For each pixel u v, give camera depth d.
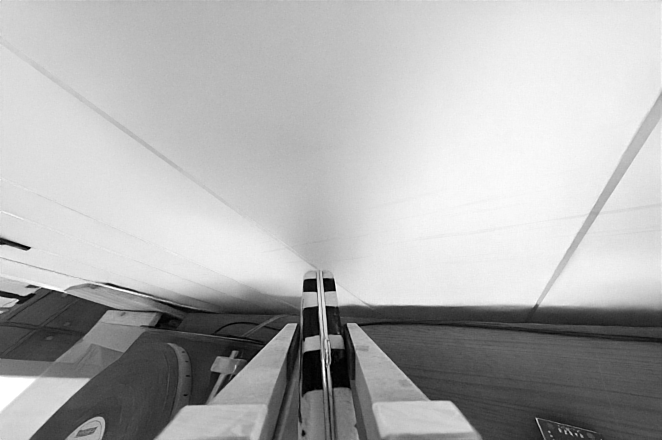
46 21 0.067
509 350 0.190
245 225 0.158
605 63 0.057
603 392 0.149
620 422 0.137
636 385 0.146
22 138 0.113
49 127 0.104
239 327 0.380
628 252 0.123
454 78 0.065
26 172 0.139
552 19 0.052
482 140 0.080
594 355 0.165
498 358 0.189
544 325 0.193
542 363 0.174
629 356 0.157
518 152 0.082
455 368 0.197
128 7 0.061
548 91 0.064
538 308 0.220
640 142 0.073
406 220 0.126
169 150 0.105
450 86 0.066
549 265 0.147
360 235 0.148
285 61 0.067
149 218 0.170
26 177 0.144
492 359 0.190
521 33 0.055
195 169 0.114
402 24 0.056
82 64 0.076
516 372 0.177
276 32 0.061
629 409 0.139
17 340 0.999
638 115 0.066
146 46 0.069
